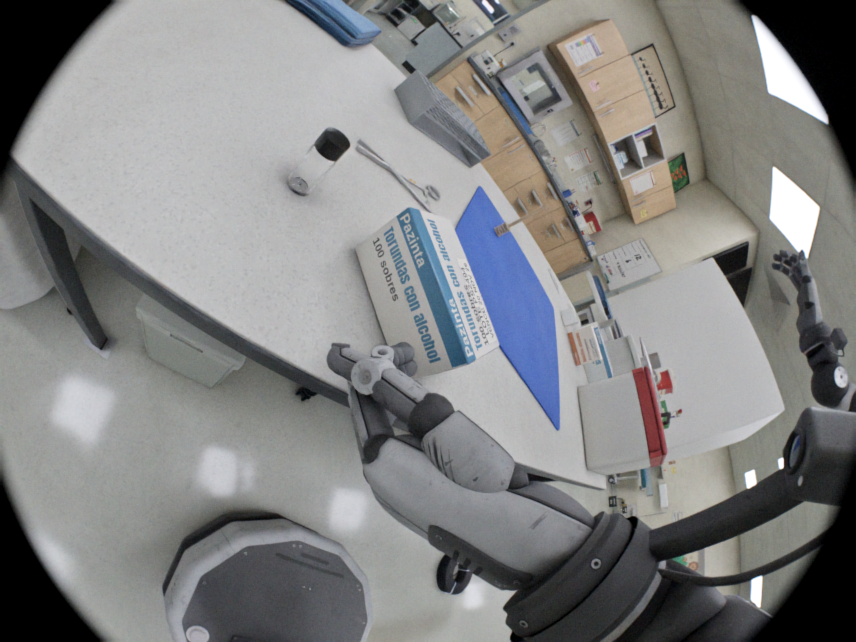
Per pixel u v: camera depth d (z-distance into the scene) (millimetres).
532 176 2254
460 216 406
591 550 61
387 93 379
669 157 2128
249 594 348
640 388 545
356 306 195
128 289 517
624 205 2741
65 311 352
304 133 204
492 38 1670
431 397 101
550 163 2322
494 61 1648
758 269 1726
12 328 206
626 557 53
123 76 73
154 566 336
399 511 94
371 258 201
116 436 403
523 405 361
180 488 489
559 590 54
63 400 308
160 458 478
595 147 2329
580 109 2050
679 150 2017
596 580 52
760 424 943
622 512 4315
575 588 52
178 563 330
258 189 156
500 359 347
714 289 1343
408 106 391
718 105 1193
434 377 236
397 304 192
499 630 1094
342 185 223
